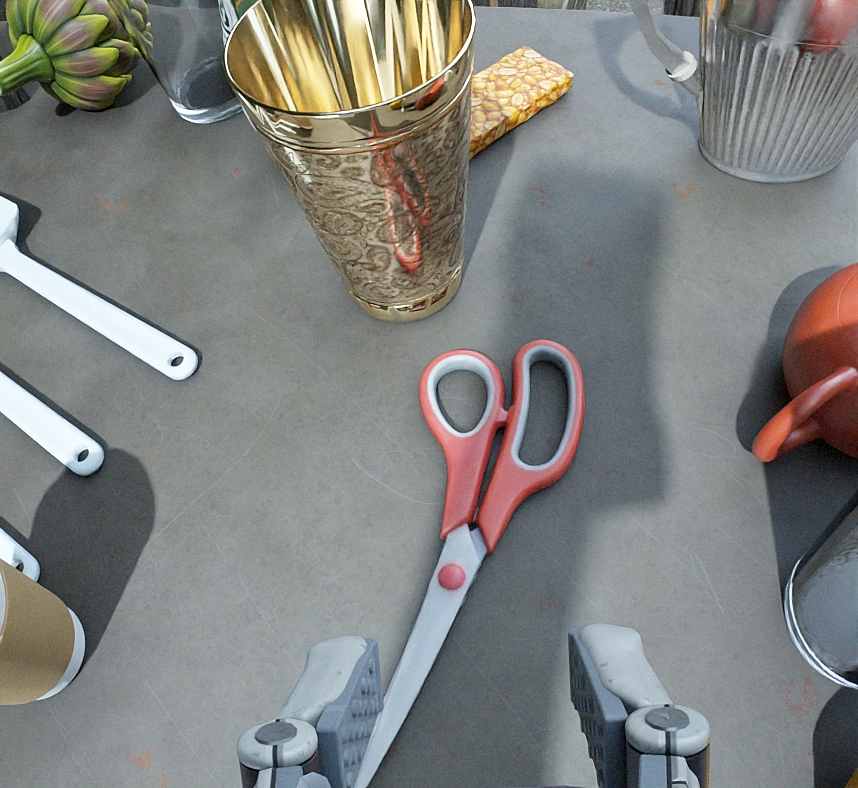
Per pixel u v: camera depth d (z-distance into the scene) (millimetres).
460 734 274
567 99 429
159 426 357
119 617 313
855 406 267
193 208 425
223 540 324
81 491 345
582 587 295
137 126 470
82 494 344
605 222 381
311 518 324
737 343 338
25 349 392
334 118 229
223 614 308
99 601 317
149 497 339
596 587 294
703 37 327
